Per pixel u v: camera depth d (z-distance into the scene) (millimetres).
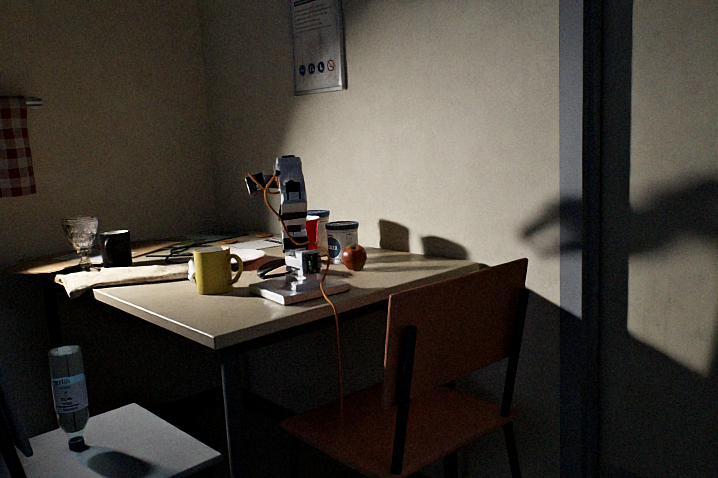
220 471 2107
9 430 1068
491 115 1529
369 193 1883
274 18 2096
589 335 1450
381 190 1843
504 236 1552
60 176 2150
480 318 1268
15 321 2094
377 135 1823
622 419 1458
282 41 2083
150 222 2377
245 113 2302
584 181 1386
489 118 1534
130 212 2322
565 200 1418
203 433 2385
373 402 1501
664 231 1328
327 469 2085
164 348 2457
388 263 1646
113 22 2225
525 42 1434
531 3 1409
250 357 2527
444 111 1632
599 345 1474
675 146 1287
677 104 1273
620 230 1397
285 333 1277
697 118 1249
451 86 1604
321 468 2093
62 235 2170
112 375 2328
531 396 1562
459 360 1257
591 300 1434
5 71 2013
